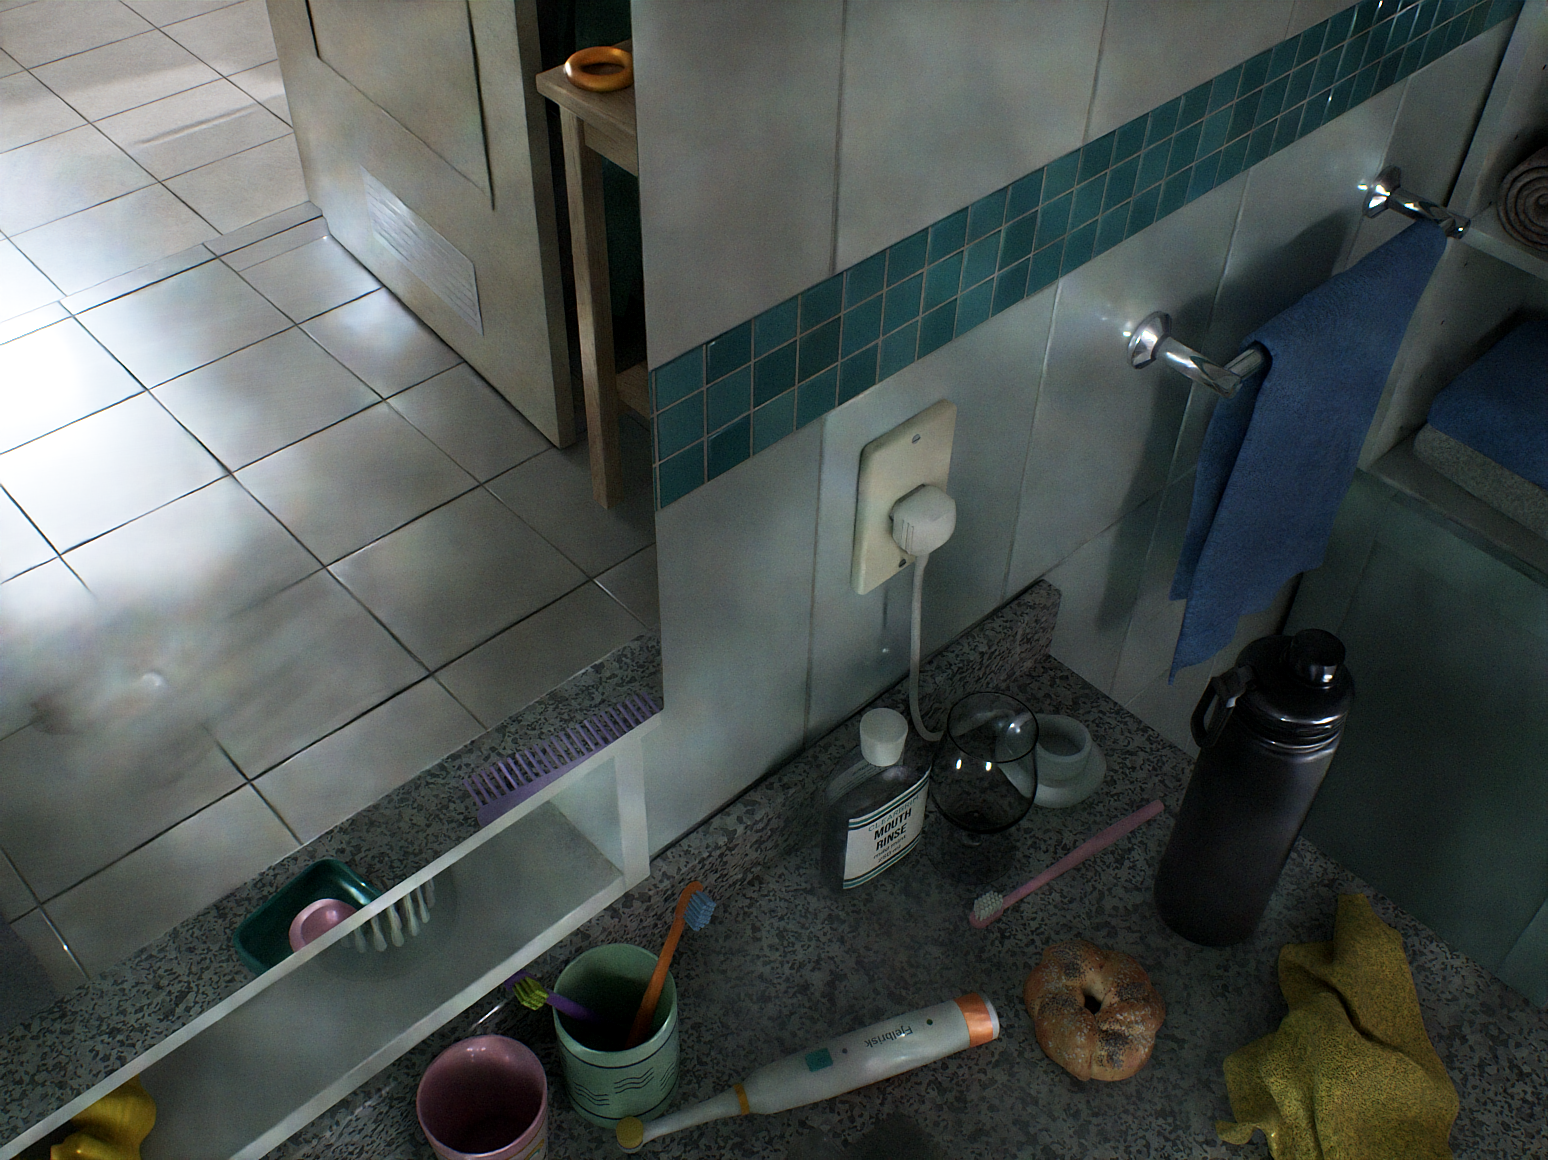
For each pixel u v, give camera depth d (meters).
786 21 0.664
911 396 0.903
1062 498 1.128
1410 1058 0.934
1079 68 0.839
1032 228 0.895
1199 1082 0.962
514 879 0.711
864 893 1.055
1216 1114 0.947
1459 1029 0.991
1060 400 1.040
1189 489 1.294
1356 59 1.069
